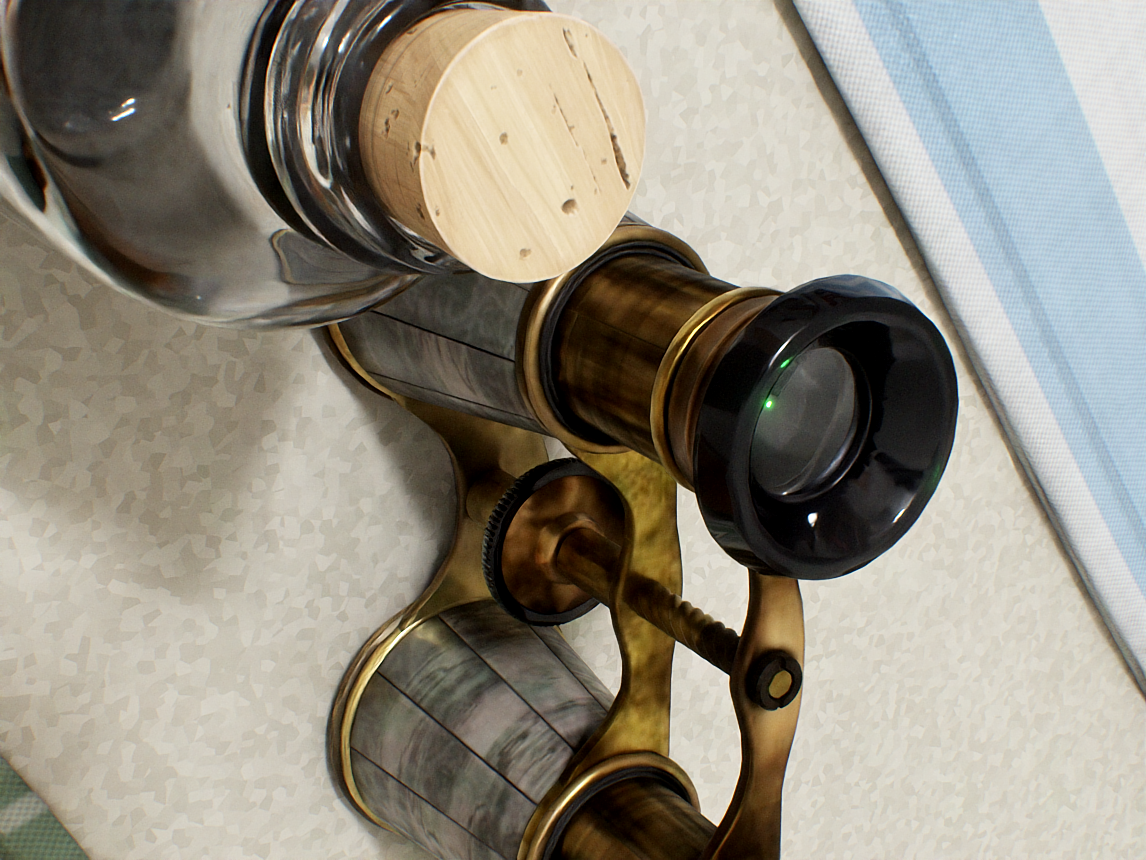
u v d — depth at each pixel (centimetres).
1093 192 26.7
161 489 20.1
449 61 9.2
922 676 28.7
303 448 21.0
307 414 20.8
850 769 28.4
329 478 21.3
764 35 22.9
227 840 22.1
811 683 27.3
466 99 9.3
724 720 26.5
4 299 18.5
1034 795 31.4
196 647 21.0
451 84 9.2
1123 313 27.9
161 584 20.5
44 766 20.4
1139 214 27.5
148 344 19.5
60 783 20.6
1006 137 25.2
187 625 20.8
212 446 20.3
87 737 20.6
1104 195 26.8
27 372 18.8
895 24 23.4
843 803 28.6
